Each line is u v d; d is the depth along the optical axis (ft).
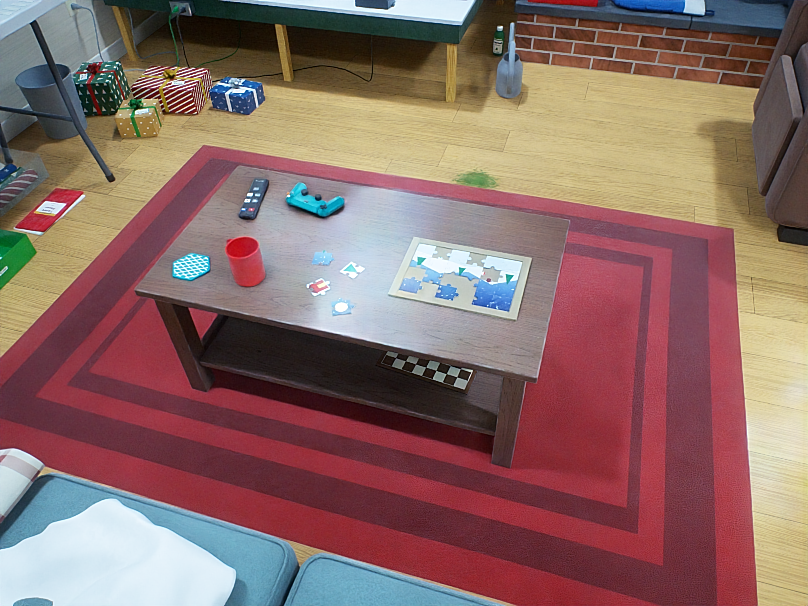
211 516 5.404
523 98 10.161
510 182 8.614
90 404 6.202
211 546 3.696
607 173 8.712
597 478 5.553
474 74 10.748
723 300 6.992
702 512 5.320
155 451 5.829
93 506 3.622
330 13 9.603
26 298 7.266
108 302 7.162
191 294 5.204
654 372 6.335
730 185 8.469
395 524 5.304
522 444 5.801
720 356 6.458
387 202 5.997
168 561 3.317
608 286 7.174
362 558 5.131
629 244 7.660
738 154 8.962
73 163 9.142
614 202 8.267
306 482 5.584
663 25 9.895
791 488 5.479
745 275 7.289
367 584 3.554
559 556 5.090
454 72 9.755
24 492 3.889
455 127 9.604
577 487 5.497
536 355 4.692
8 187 8.476
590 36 10.401
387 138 9.431
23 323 6.998
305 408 6.118
